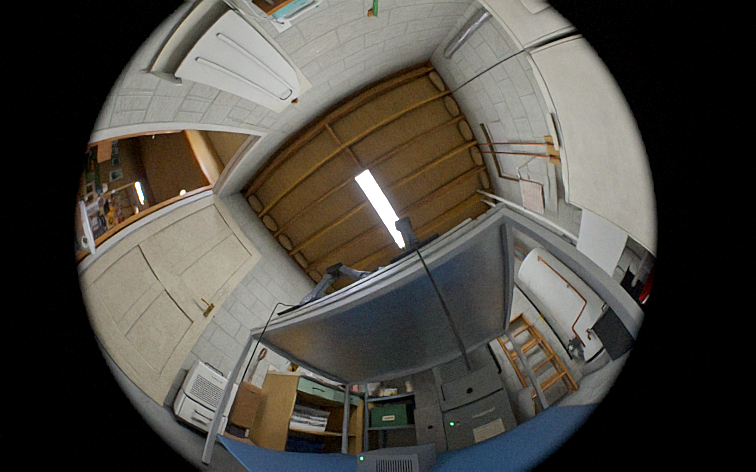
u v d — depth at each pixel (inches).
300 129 68.50
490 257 18.24
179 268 29.20
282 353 29.53
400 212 92.08
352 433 30.36
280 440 14.17
